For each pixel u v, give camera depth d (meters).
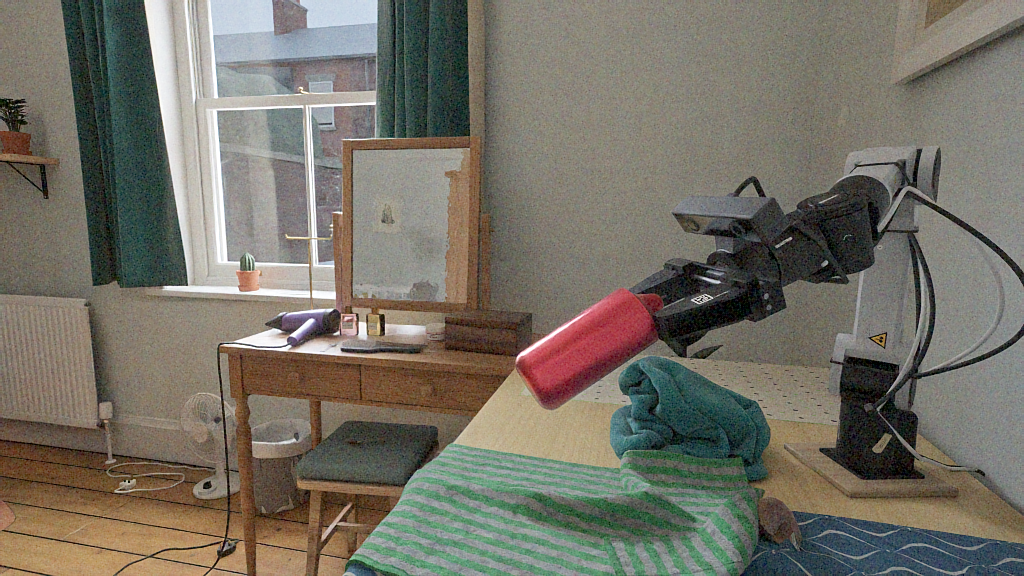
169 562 1.763
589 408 1.003
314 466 1.483
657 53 1.737
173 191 2.140
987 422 0.787
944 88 0.941
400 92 1.799
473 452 0.806
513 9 1.829
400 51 1.779
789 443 0.836
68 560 1.777
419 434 1.678
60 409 2.484
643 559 0.554
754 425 0.764
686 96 1.734
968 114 0.868
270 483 2.016
